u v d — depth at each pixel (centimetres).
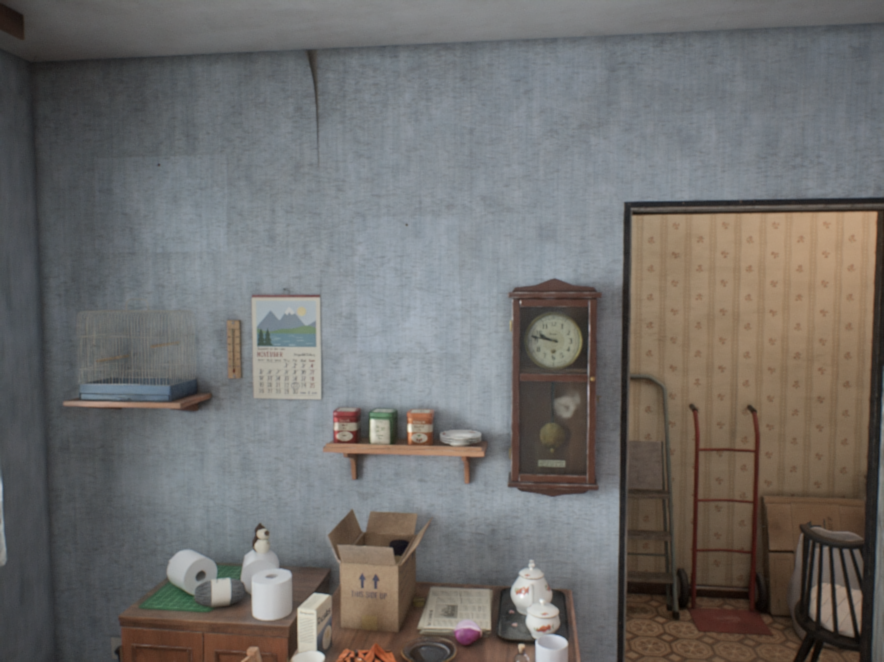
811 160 229.4
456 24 224.8
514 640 208.0
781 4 209.4
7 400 250.5
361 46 245.1
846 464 399.1
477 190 243.6
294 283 254.1
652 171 235.9
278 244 253.9
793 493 403.8
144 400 241.5
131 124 257.9
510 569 251.2
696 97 232.5
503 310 245.3
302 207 251.9
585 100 237.1
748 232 397.4
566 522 247.5
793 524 394.5
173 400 242.1
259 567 233.6
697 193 234.5
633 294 407.6
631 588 417.8
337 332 253.3
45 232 265.0
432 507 253.3
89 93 259.1
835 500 395.6
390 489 254.8
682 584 394.7
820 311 395.4
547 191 240.7
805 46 227.3
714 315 402.7
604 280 240.3
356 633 214.7
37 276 265.2
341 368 254.0
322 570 254.6
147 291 261.4
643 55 233.8
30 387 261.9
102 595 272.2
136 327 263.0
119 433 266.7
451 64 241.9
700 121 232.9
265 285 255.5
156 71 255.3
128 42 240.6
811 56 227.3
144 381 260.9
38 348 266.0
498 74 240.1
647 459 397.1
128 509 268.4
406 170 246.3
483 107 241.5
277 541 261.6
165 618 218.1
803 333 397.3
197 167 255.8
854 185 228.2
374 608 216.2
